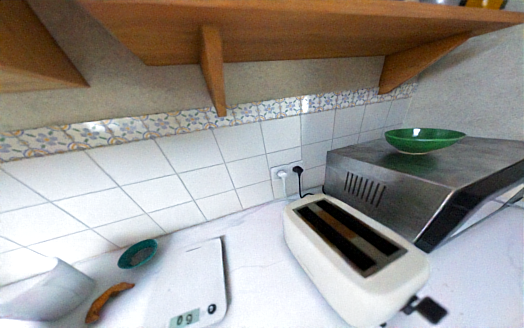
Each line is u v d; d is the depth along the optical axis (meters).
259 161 0.528
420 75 0.596
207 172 0.479
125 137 0.356
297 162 0.581
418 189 0.325
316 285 0.321
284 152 0.547
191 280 0.367
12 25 0.194
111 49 0.286
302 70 0.430
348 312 0.244
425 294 0.300
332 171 0.557
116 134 0.347
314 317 0.288
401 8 0.229
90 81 0.297
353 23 0.239
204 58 0.252
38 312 0.354
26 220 0.371
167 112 0.361
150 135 0.372
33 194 0.350
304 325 0.280
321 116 0.525
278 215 0.563
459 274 0.324
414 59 0.441
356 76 0.502
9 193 0.334
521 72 0.417
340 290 0.231
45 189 0.353
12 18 0.198
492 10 0.294
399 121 0.691
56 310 0.354
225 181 0.520
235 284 0.359
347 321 0.266
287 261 0.396
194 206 0.527
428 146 0.377
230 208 0.593
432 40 0.391
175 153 0.415
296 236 0.320
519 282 0.300
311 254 0.280
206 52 0.218
